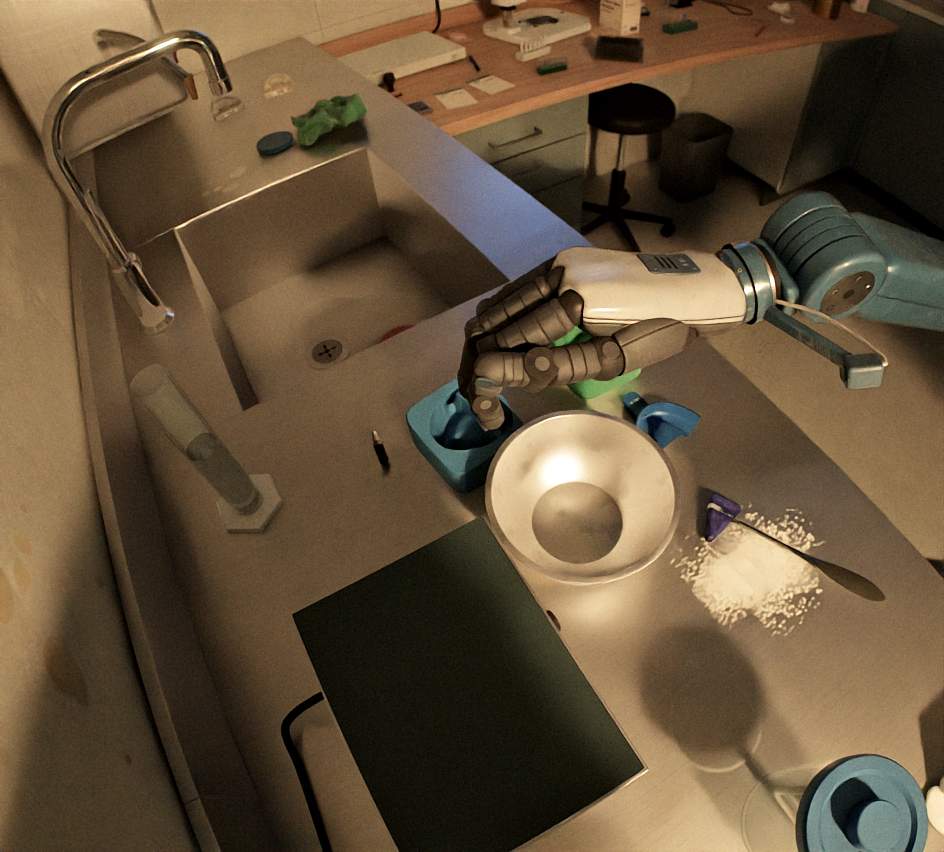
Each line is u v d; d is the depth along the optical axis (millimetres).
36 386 429
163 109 746
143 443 607
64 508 388
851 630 437
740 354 1761
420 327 669
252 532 536
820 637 437
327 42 1404
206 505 556
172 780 329
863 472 1492
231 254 945
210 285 966
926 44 1579
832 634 437
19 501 327
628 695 430
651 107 1630
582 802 304
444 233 817
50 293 554
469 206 800
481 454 518
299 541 528
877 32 1588
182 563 522
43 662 269
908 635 426
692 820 372
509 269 715
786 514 504
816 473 524
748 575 475
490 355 361
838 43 1565
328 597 388
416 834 300
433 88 1271
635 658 446
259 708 443
